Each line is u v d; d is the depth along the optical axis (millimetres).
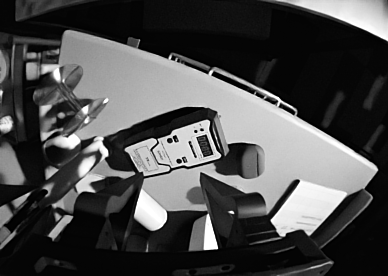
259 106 221
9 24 556
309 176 261
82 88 225
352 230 555
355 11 211
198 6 736
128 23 1050
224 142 220
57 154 218
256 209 84
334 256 645
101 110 234
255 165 232
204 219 279
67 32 193
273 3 246
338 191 264
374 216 539
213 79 215
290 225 305
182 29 807
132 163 233
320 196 269
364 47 315
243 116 228
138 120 241
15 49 350
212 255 61
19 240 83
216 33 845
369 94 1092
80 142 256
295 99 1191
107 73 215
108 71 214
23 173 509
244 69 1140
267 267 64
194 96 222
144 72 213
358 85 1079
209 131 206
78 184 297
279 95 1191
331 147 236
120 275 53
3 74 350
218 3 722
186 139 213
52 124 243
